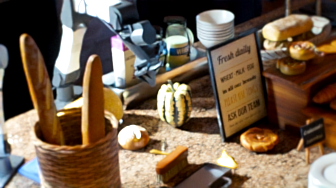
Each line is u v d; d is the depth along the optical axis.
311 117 2.400
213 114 2.638
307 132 2.284
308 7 3.471
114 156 2.078
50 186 2.063
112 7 2.352
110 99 2.563
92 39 4.536
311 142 2.300
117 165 2.103
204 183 2.252
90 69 1.883
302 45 2.460
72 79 2.733
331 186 2.064
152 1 4.769
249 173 2.289
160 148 2.455
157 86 2.777
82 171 2.011
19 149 2.503
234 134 2.481
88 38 4.513
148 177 2.306
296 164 2.315
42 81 2.058
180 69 2.831
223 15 3.145
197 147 2.446
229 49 2.431
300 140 2.442
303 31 2.666
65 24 2.549
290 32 2.628
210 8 5.149
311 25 2.681
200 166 2.339
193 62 2.867
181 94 2.499
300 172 2.274
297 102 2.425
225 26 3.045
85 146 1.978
